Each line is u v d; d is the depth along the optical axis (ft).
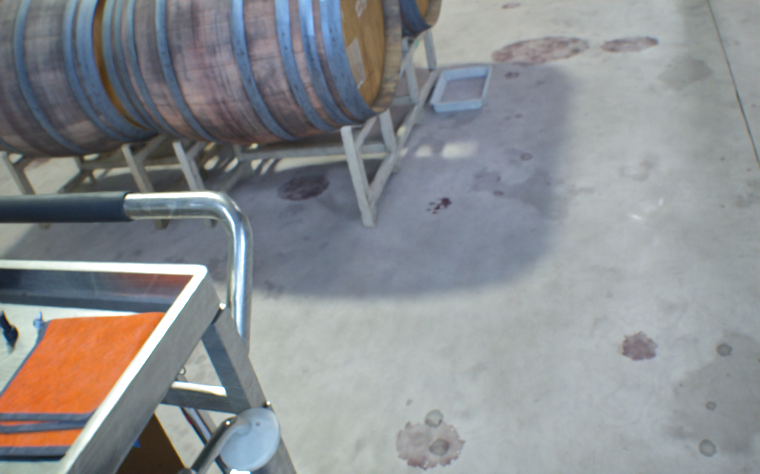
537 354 5.493
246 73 6.389
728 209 6.348
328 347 6.191
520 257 6.553
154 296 1.902
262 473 1.792
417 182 8.190
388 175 8.087
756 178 6.620
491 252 6.730
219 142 7.509
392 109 10.100
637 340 5.342
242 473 1.876
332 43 6.108
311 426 5.469
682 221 6.378
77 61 7.291
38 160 12.231
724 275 5.668
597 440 4.701
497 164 8.070
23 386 1.685
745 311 5.292
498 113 9.143
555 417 4.950
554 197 7.226
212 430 2.497
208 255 8.021
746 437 4.417
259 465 1.708
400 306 6.408
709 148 7.245
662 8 10.748
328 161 9.233
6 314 2.045
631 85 8.863
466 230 7.138
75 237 9.294
